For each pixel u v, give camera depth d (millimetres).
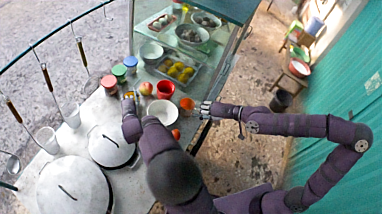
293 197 603
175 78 1209
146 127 439
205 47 1437
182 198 272
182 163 283
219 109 715
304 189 595
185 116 1055
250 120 598
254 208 710
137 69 1185
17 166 542
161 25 1025
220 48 1522
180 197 269
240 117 687
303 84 2277
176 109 1002
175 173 270
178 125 1029
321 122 466
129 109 709
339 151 467
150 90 1045
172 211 305
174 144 345
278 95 2507
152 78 1171
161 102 1017
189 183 274
